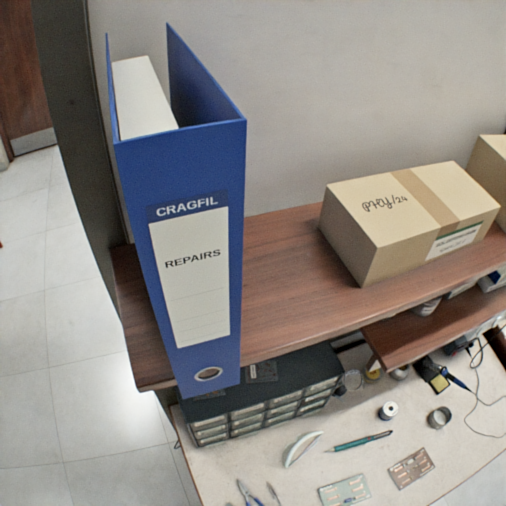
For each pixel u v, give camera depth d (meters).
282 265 0.587
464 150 0.778
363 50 0.516
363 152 0.679
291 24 0.452
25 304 2.229
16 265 2.446
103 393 1.888
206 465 1.001
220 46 0.447
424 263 0.597
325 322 0.522
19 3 2.269
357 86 0.565
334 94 0.564
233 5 0.408
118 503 1.478
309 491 0.953
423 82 0.596
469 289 0.950
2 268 2.417
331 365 0.959
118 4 0.355
